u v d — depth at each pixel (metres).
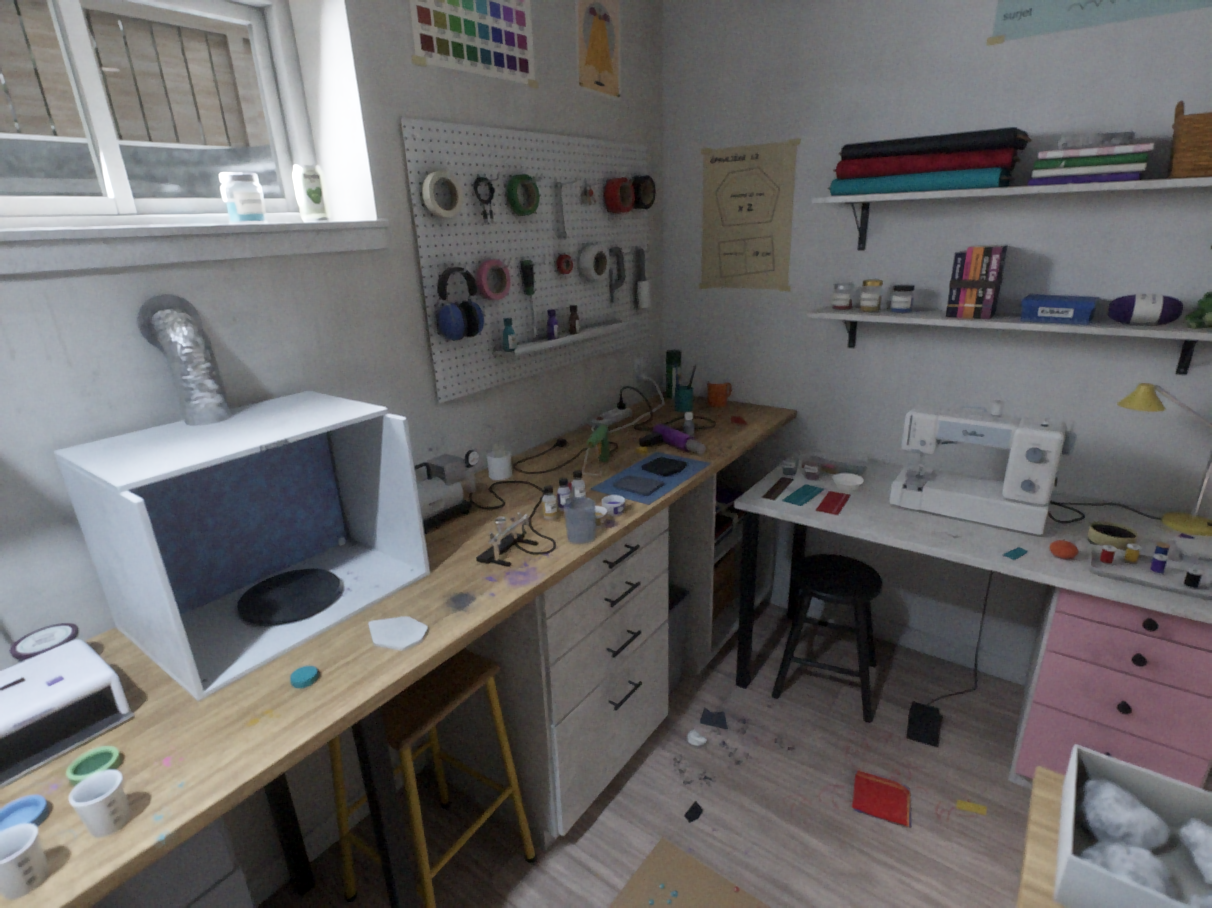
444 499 1.614
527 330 2.034
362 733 1.087
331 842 1.787
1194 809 0.752
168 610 0.987
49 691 0.948
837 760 2.003
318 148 1.617
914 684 2.310
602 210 2.228
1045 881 0.720
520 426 2.122
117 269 1.169
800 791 1.901
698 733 2.092
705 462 1.976
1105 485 1.968
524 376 2.062
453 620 1.237
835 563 2.260
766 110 2.224
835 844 1.737
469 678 1.452
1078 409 1.951
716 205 2.432
